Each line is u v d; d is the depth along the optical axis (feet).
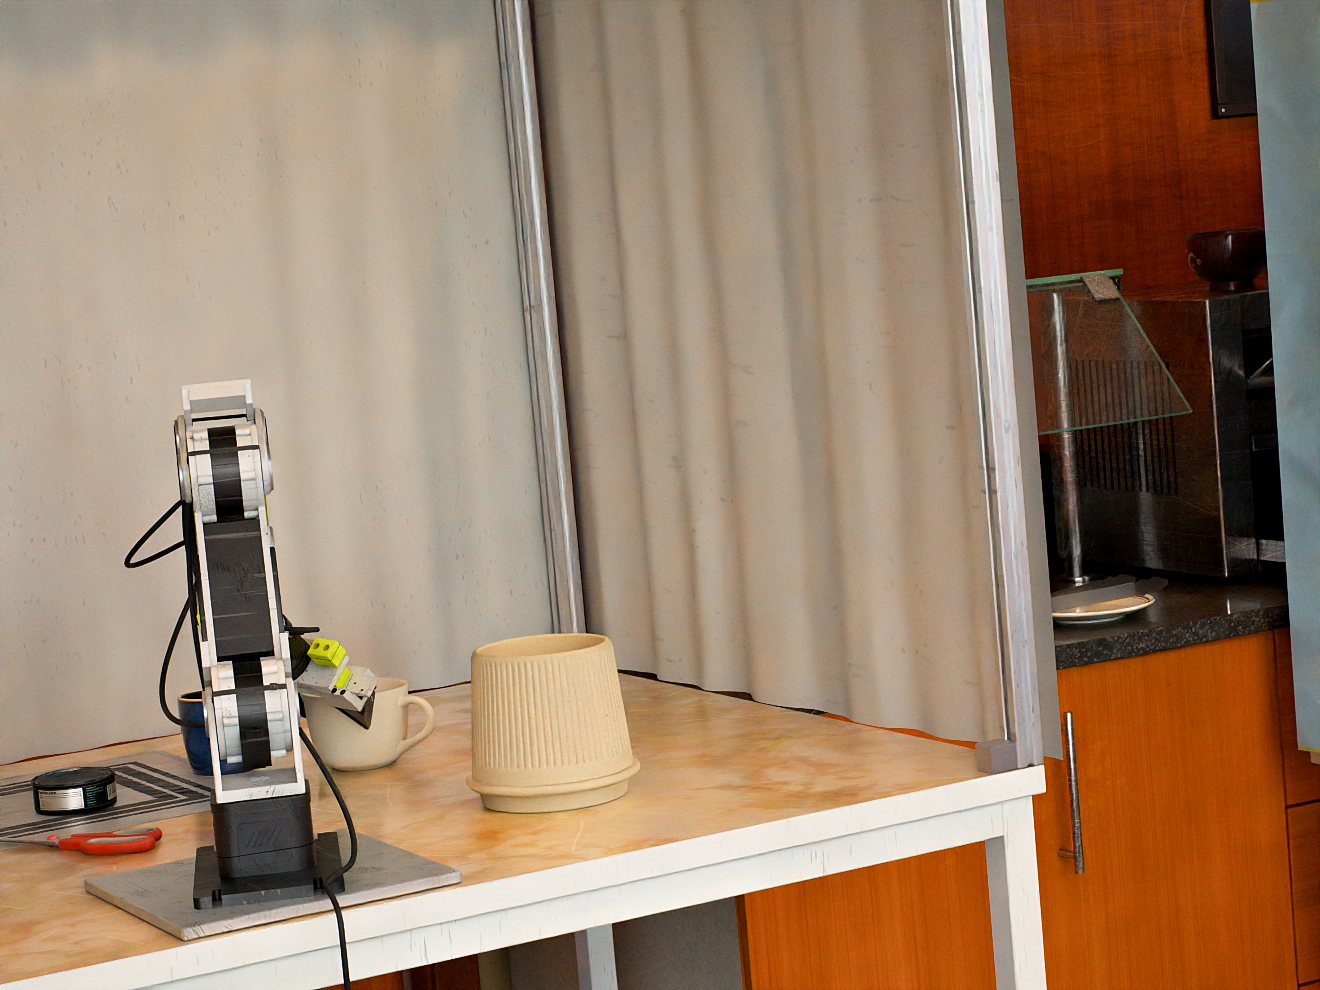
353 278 11.776
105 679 11.387
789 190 10.509
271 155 11.580
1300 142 11.935
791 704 10.896
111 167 11.268
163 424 11.422
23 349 11.160
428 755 10.597
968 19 9.238
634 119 11.378
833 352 10.341
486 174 12.024
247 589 8.871
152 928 8.392
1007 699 9.510
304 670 10.112
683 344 11.255
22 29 11.099
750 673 11.147
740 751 10.165
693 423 11.271
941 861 11.969
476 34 11.973
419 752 10.669
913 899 11.918
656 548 11.630
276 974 8.330
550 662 9.416
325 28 11.657
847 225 10.175
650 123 11.293
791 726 10.530
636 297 11.514
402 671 11.993
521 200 11.983
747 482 10.938
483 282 12.052
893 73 9.825
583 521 12.183
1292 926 12.810
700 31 10.842
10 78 11.077
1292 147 11.990
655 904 8.899
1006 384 9.376
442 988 13.446
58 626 11.261
